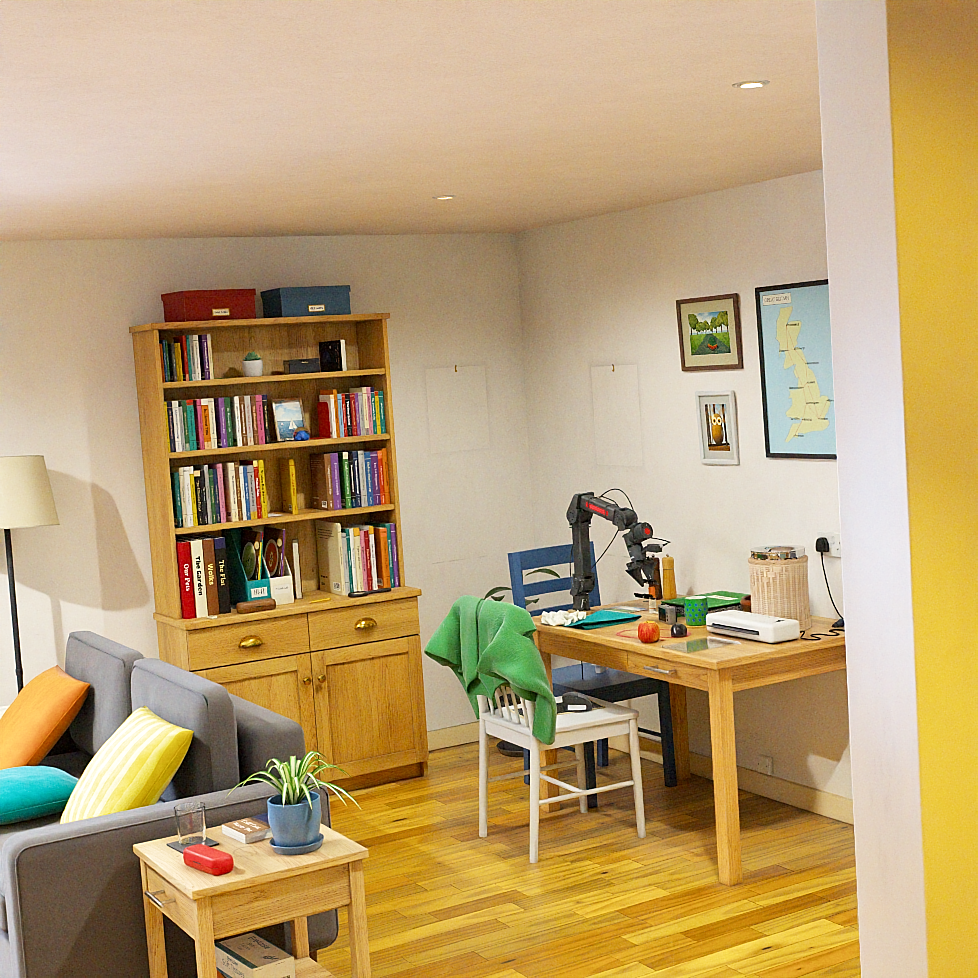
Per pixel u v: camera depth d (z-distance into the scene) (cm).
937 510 181.6
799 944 437.0
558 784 545.9
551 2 254.6
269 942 388.3
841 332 186.0
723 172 515.1
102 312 604.4
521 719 539.1
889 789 186.6
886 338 179.7
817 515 542.9
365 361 652.4
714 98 362.5
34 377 592.0
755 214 555.7
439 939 458.9
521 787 617.4
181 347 599.0
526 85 329.3
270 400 638.6
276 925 413.9
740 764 594.6
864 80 178.7
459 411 687.7
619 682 589.6
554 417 685.6
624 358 634.8
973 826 186.7
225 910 356.9
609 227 634.9
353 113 350.3
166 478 590.6
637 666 521.8
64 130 347.6
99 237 595.7
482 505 695.6
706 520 598.0
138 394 609.4
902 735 183.8
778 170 519.8
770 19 279.0
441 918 476.3
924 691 181.6
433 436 681.5
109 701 491.9
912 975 186.3
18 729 502.8
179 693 435.6
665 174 509.9
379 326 637.7
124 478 611.4
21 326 588.8
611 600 660.6
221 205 515.1
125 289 608.7
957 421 182.7
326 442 624.7
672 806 578.0
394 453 639.9
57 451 597.6
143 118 338.9
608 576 660.8
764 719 579.4
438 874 517.9
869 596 186.3
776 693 571.8
